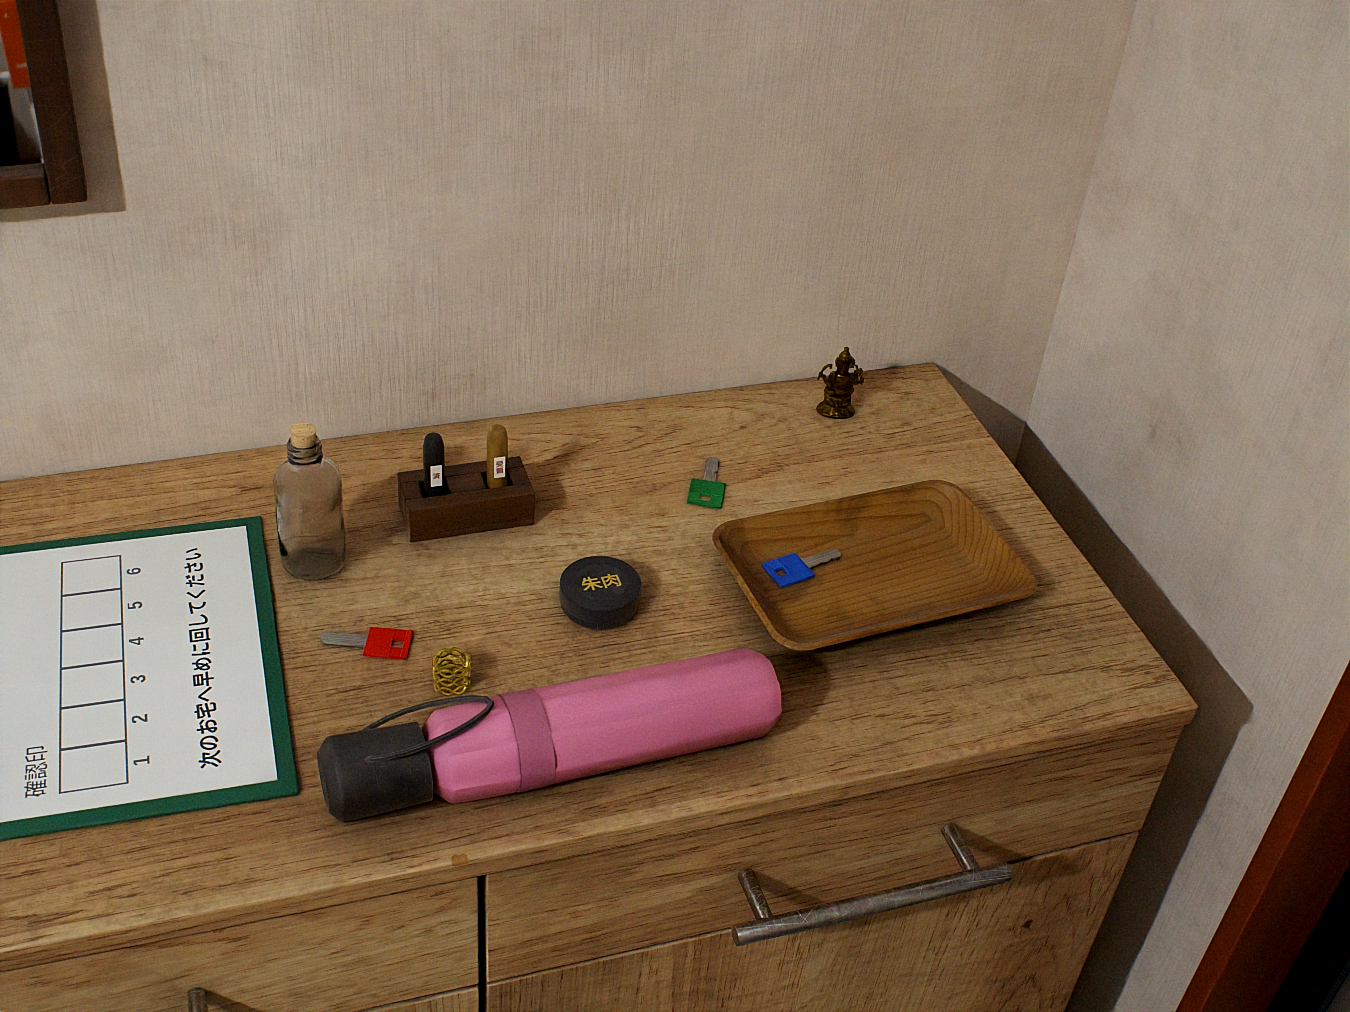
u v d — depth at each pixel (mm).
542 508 1015
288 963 806
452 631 921
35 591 913
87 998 774
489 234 1000
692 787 842
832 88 1012
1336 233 895
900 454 1090
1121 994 1242
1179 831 1134
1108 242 1117
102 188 899
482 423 1081
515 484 991
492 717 802
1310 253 918
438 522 975
